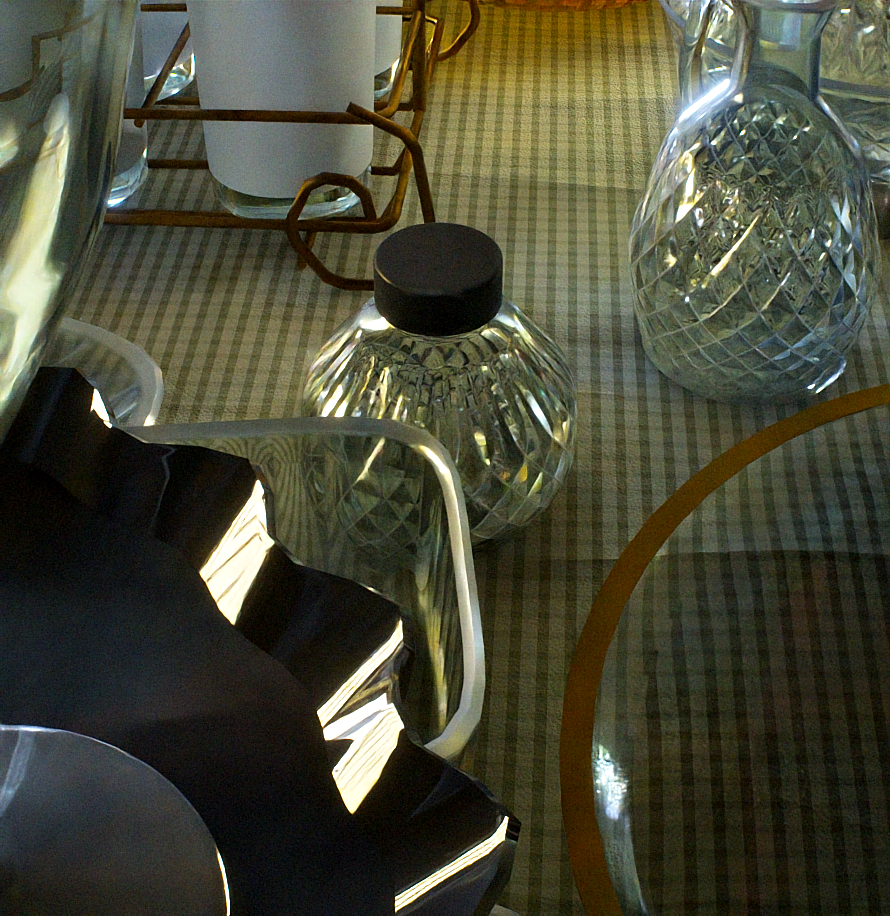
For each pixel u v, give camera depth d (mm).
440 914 212
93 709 248
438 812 225
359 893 222
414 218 566
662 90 641
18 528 280
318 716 247
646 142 608
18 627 261
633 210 570
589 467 464
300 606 256
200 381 496
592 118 623
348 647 251
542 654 410
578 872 334
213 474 277
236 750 242
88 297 531
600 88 642
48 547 276
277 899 221
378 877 224
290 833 230
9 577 270
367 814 231
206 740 244
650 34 681
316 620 255
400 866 224
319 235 558
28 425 295
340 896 221
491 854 215
